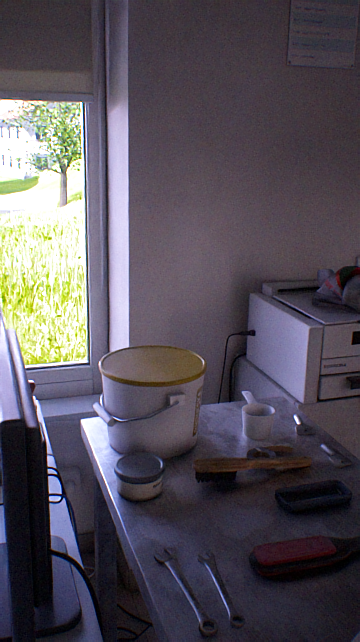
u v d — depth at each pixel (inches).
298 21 67.12
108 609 53.95
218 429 49.63
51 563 36.83
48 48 69.97
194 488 41.27
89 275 79.28
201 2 63.70
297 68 68.63
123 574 81.58
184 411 44.42
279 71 68.11
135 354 48.09
